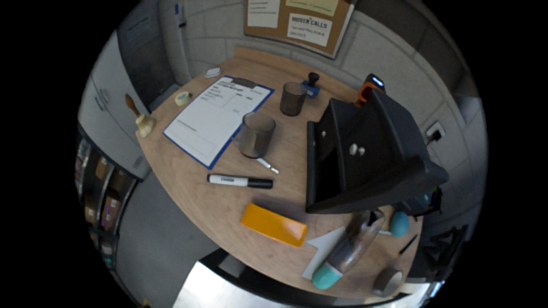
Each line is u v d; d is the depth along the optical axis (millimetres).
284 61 447
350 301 617
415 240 214
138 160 769
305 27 294
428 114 246
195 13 323
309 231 229
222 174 259
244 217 197
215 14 335
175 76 1042
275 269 186
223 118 320
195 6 272
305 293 514
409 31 106
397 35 152
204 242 832
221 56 579
